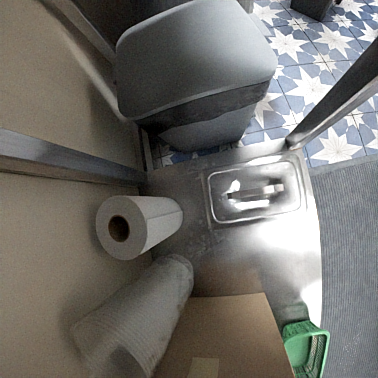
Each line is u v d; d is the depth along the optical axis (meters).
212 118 0.319
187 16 0.215
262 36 0.189
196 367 0.175
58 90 0.232
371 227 0.396
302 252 0.326
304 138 0.261
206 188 0.384
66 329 0.164
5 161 0.114
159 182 0.434
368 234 0.401
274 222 0.349
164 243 0.428
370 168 0.400
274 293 0.341
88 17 0.239
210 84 0.215
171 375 0.165
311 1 0.364
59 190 0.226
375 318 0.354
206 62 0.205
